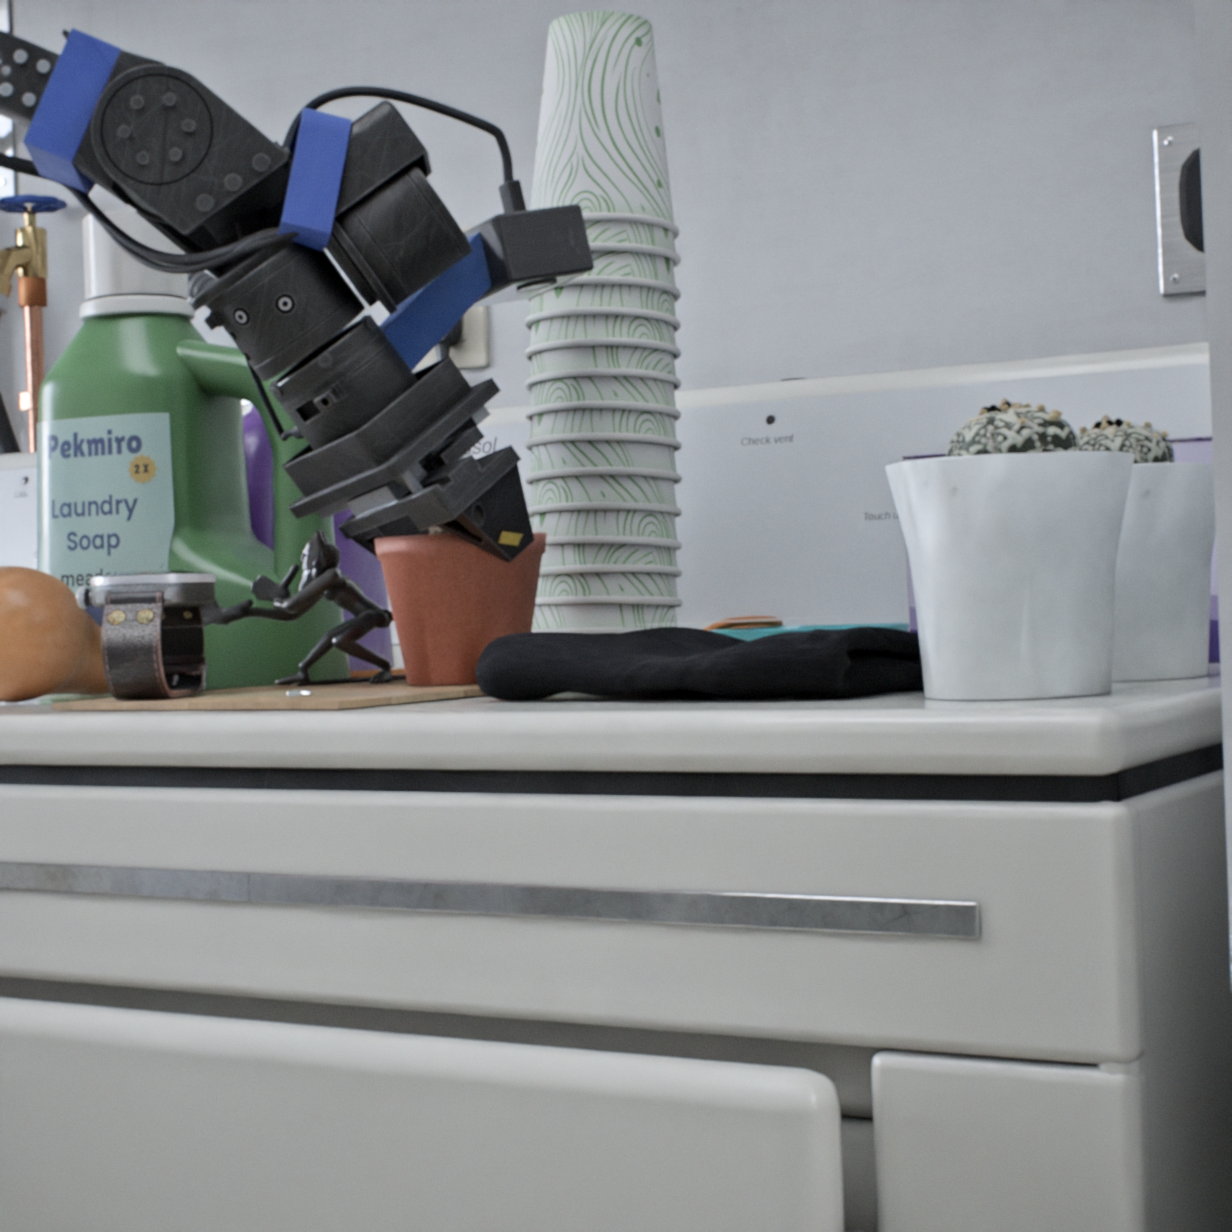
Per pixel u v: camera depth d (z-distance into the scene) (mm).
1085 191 1513
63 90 972
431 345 1013
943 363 1571
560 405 1101
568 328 1104
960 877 728
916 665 858
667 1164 755
